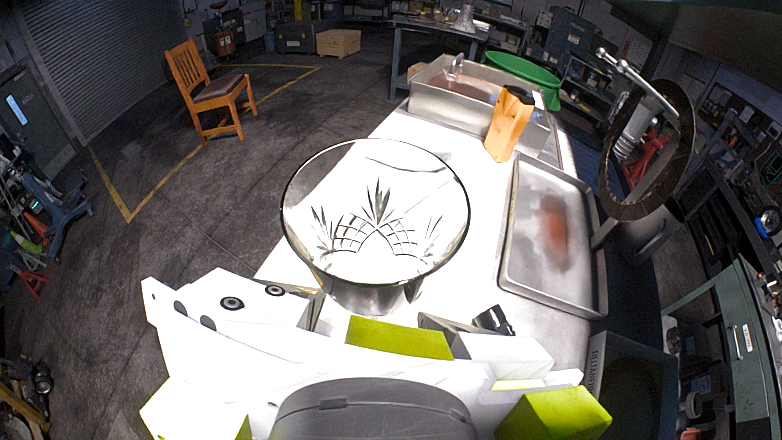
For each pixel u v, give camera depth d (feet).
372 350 0.177
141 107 8.737
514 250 1.035
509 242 0.991
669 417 0.409
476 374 0.170
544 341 0.794
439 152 1.218
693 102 6.983
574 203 1.270
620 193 1.422
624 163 6.613
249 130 6.517
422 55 12.012
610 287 0.941
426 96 1.543
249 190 5.054
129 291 3.097
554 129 1.848
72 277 2.687
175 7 8.234
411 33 16.449
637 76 0.413
